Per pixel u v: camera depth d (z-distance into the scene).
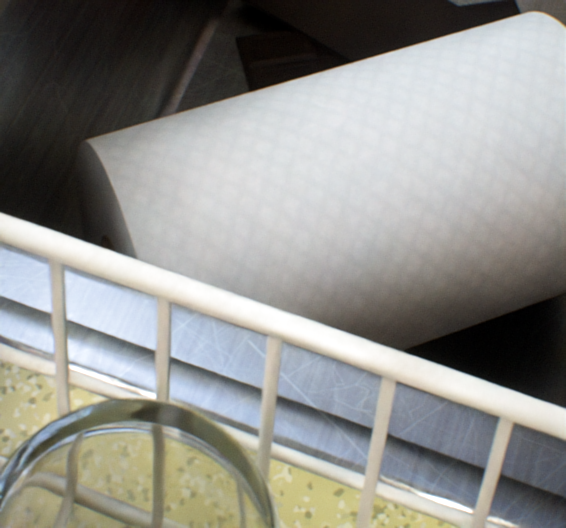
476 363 0.733
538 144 0.662
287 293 0.629
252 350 0.506
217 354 0.505
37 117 0.654
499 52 0.681
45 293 0.515
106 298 0.515
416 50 0.691
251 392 0.496
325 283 0.634
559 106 0.668
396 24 0.852
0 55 0.604
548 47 0.684
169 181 0.623
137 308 0.514
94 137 0.660
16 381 0.497
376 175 0.640
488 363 0.734
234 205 0.623
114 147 0.639
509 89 0.668
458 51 0.684
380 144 0.645
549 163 0.663
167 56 0.805
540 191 0.663
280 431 0.487
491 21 0.866
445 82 0.667
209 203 0.621
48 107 0.663
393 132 0.649
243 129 0.644
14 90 0.624
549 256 0.678
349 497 0.478
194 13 0.834
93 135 0.724
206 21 0.855
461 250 0.655
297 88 0.669
